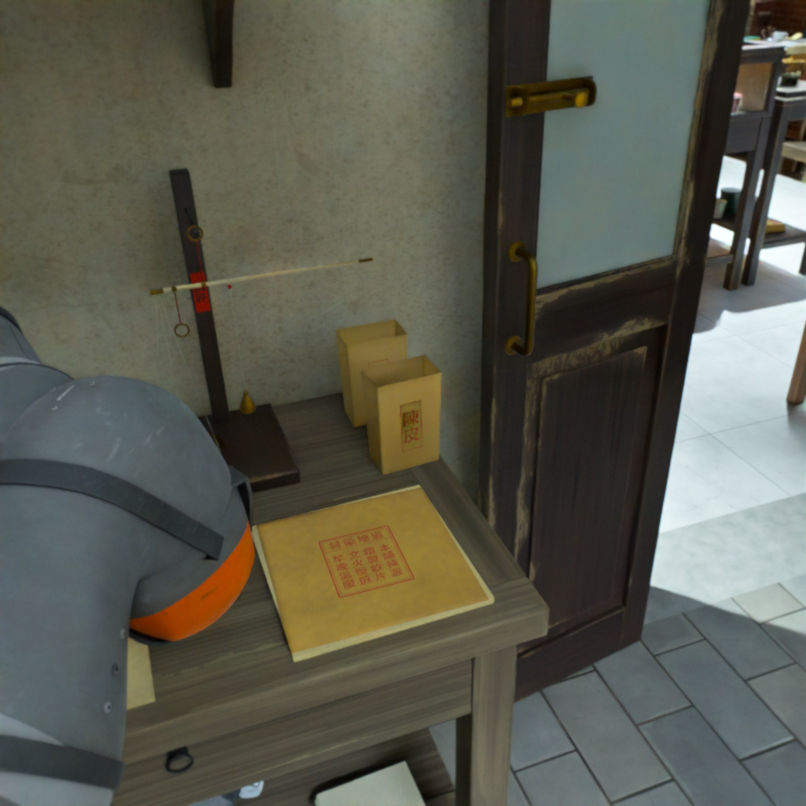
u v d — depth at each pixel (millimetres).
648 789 1601
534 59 1077
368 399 1126
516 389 1337
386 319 1345
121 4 1002
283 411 1324
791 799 1569
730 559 2164
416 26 1136
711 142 1305
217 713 816
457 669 956
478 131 1242
